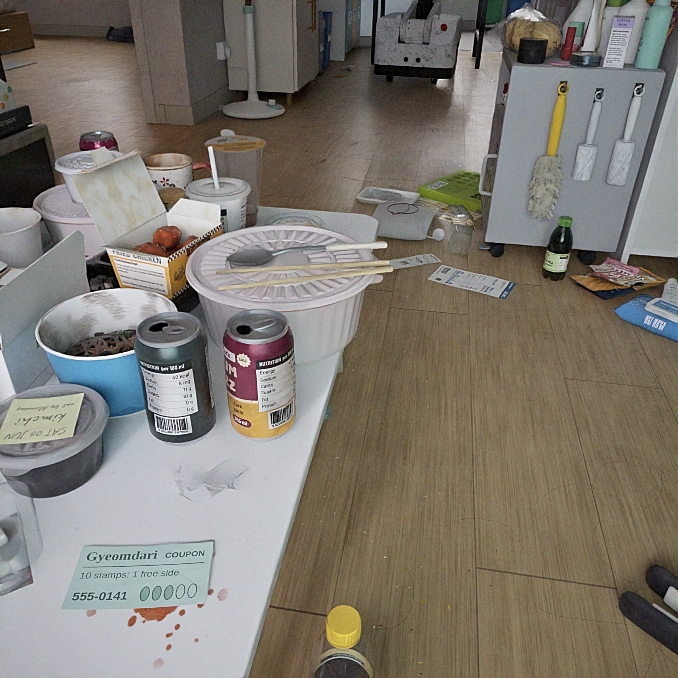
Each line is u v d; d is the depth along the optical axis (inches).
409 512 37.22
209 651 16.65
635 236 64.19
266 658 29.39
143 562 18.96
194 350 21.38
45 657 16.43
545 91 58.11
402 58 156.23
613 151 59.08
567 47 59.69
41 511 20.67
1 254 32.49
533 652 29.87
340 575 33.38
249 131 114.97
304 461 22.92
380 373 49.48
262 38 128.07
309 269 28.49
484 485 39.22
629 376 49.71
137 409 24.96
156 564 18.90
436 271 65.24
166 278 29.34
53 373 27.26
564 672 29.06
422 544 35.22
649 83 56.32
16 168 47.00
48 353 23.51
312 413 25.30
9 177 46.33
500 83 70.30
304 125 119.66
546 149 60.86
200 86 120.20
